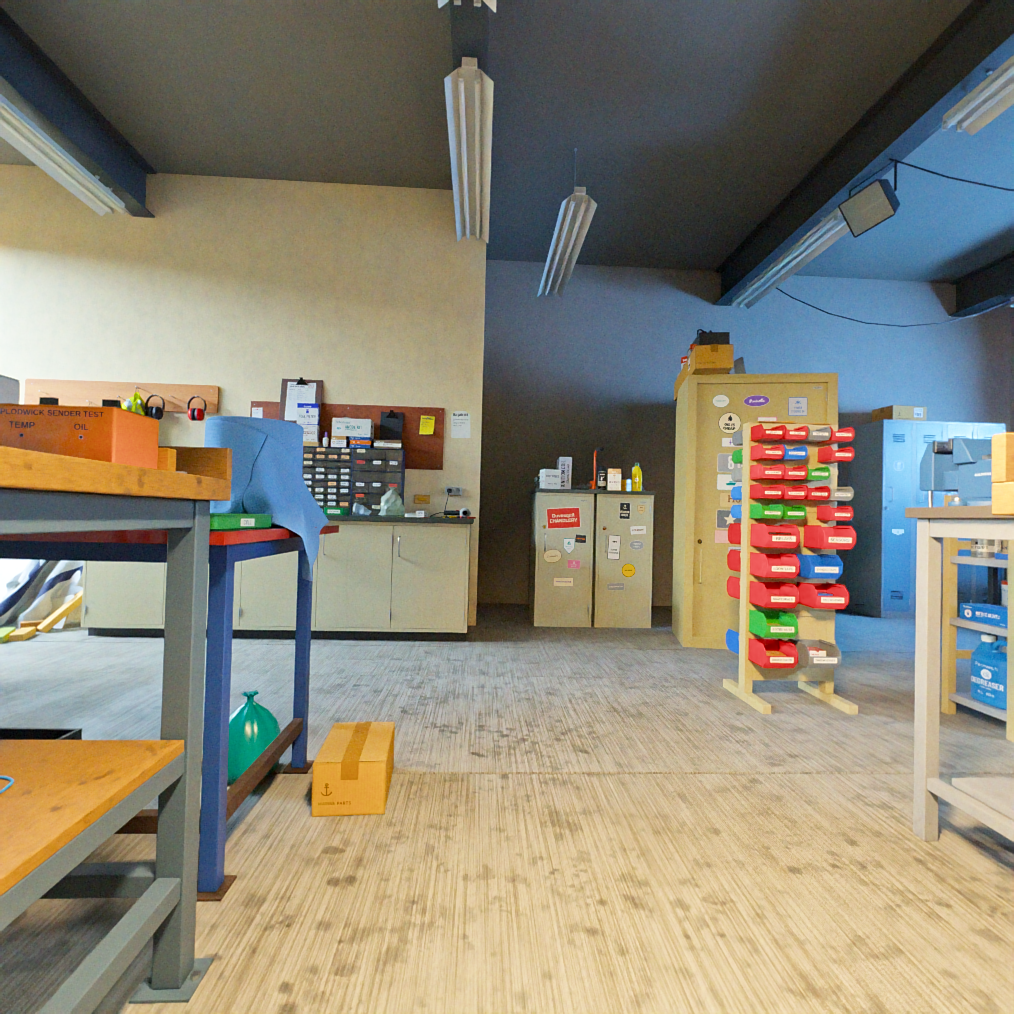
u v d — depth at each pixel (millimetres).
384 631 3711
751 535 2611
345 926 1127
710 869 1342
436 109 3476
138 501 816
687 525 3748
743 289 5061
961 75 2809
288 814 1539
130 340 4173
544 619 4318
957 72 2834
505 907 1193
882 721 2396
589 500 4353
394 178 4200
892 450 5159
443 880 1277
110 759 881
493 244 5176
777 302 5638
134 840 1400
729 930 1143
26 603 3843
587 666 3173
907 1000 984
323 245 4264
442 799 1642
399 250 4296
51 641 3446
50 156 3336
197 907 1170
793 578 2644
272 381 4227
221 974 1002
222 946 1067
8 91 2949
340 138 3767
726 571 3722
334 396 4251
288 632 3677
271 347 4230
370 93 3358
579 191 3578
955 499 1439
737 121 3513
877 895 1263
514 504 5457
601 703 2538
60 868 680
